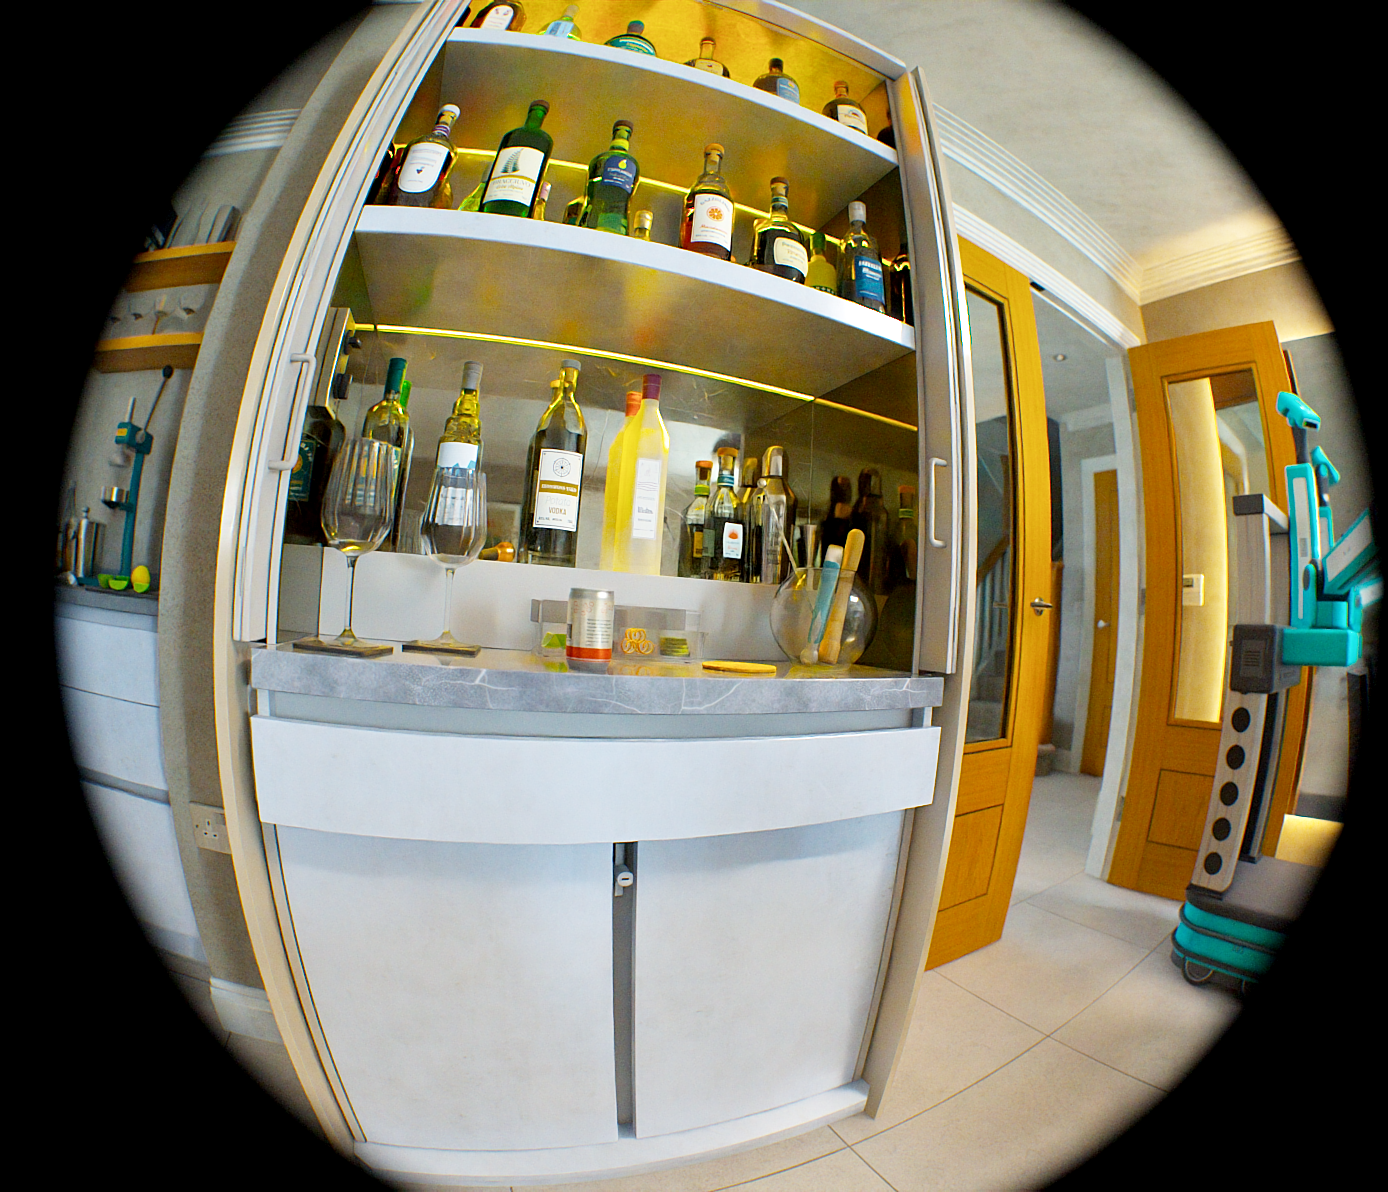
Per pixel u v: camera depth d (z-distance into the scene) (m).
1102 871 1.827
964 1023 1.100
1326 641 0.856
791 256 0.839
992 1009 1.138
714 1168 0.678
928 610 0.880
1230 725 1.082
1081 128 1.194
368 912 0.560
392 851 0.580
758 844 0.771
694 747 0.674
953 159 1.468
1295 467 1.100
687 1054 0.721
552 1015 0.645
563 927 0.660
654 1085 0.698
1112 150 1.231
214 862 0.708
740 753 0.697
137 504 1.016
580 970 0.666
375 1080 0.526
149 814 0.753
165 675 0.692
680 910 0.724
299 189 0.766
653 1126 0.693
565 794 0.613
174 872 0.767
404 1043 0.555
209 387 0.727
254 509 0.479
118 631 0.747
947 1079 0.894
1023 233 1.599
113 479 1.037
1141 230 1.578
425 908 0.591
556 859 0.662
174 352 1.025
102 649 0.722
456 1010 0.593
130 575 1.002
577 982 0.663
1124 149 1.199
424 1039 0.568
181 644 0.712
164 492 1.138
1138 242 1.659
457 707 0.570
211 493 0.741
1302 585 1.000
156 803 0.767
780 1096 0.788
